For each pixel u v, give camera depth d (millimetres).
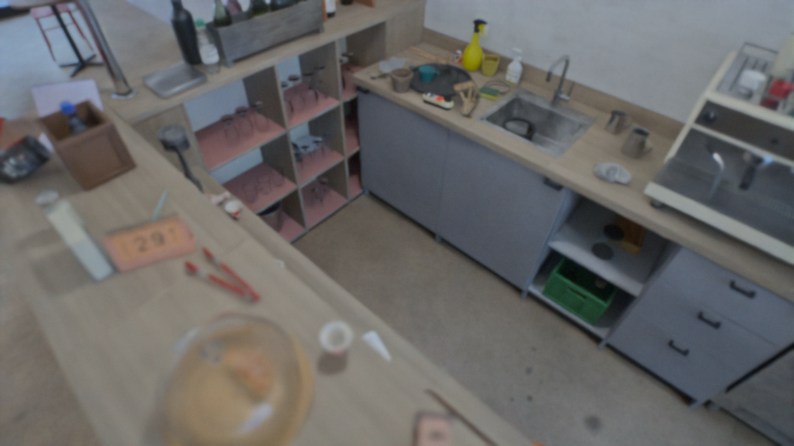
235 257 1017
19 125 1418
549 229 1882
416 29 2441
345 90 2343
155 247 978
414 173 2346
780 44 1426
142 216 1110
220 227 1086
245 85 2119
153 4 5130
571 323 2199
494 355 2078
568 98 1949
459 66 2306
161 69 1718
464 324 2201
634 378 1995
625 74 1851
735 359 1564
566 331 2176
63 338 853
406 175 2408
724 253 1373
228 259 1012
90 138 1108
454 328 2184
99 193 1172
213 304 921
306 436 732
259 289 952
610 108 1965
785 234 1270
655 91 1802
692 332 1638
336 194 2836
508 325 2199
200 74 1627
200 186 1607
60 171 1240
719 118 1239
